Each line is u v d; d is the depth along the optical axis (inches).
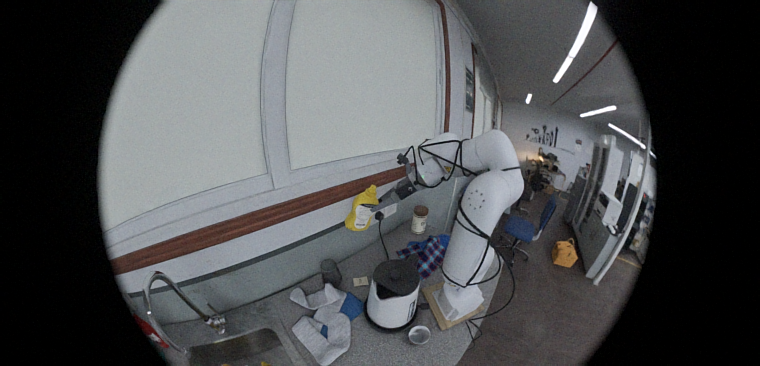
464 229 9.81
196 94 7.87
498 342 23.52
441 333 12.88
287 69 13.59
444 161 15.33
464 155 13.29
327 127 19.55
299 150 17.80
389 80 24.33
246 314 12.19
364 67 20.34
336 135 20.81
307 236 20.25
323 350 10.48
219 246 11.53
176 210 8.14
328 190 20.46
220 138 11.63
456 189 63.31
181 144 8.05
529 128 155.05
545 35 23.98
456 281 10.81
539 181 75.19
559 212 85.39
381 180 27.08
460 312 12.90
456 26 35.14
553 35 19.86
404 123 29.95
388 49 22.05
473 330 12.09
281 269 18.08
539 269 45.15
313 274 22.38
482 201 8.51
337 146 21.40
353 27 16.56
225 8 4.93
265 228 15.73
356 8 15.30
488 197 8.31
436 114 37.60
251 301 14.73
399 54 24.02
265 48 11.43
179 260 7.07
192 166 9.64
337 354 10.18
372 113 23.97
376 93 23.34
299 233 19.26
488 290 17.45
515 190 8.86
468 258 9.67
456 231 10.67
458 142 13.50
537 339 15.77
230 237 12.04
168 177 7.21
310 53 14.56
